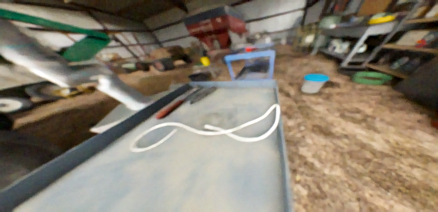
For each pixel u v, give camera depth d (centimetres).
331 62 232.2
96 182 17.1
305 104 118.2
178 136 23.3
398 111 89.9
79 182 17.5
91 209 13.9
